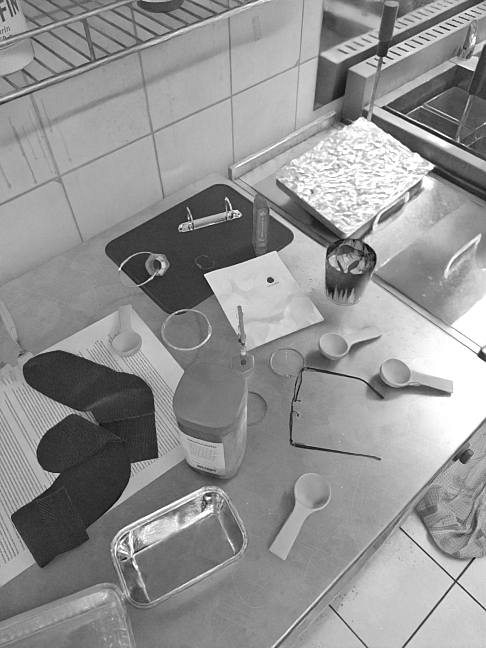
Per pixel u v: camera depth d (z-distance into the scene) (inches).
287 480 28.01
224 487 27.80
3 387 31.67
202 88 39.70
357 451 29.00
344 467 28.43
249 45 40.30
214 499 25.97
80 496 27.40
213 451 24.88
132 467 28.49
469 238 41.36
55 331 34.30
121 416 29.72
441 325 36.34
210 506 26.34
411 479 27.99
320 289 36.38
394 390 31.37
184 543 26.04
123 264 37.63
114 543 24.07
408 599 54.56
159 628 23.78
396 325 34.39
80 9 30.11
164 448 29.16
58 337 33.99
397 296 38.00
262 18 39.58
